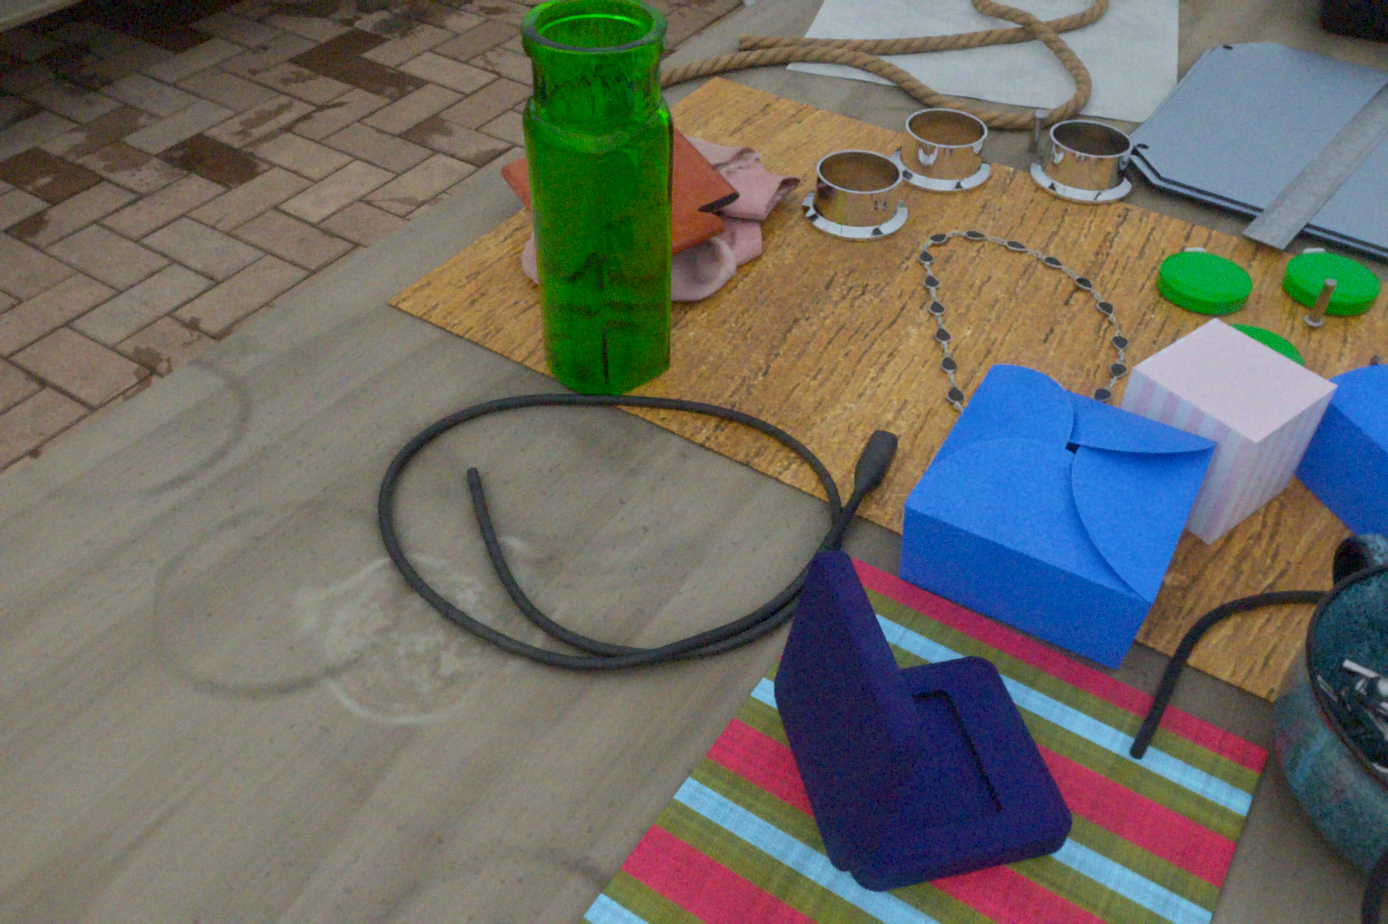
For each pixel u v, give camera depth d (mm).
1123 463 486
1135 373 529
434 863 418
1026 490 476
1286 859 426
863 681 368
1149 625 501
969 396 608
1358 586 441
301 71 2631
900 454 575
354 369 616
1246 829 434
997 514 474
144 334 1936
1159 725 464
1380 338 651
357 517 539
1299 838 432
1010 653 488
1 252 2098
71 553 520
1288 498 559
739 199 701
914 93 845
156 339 1927
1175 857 423
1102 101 851
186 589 506
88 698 465
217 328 1953
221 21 2816
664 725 462
